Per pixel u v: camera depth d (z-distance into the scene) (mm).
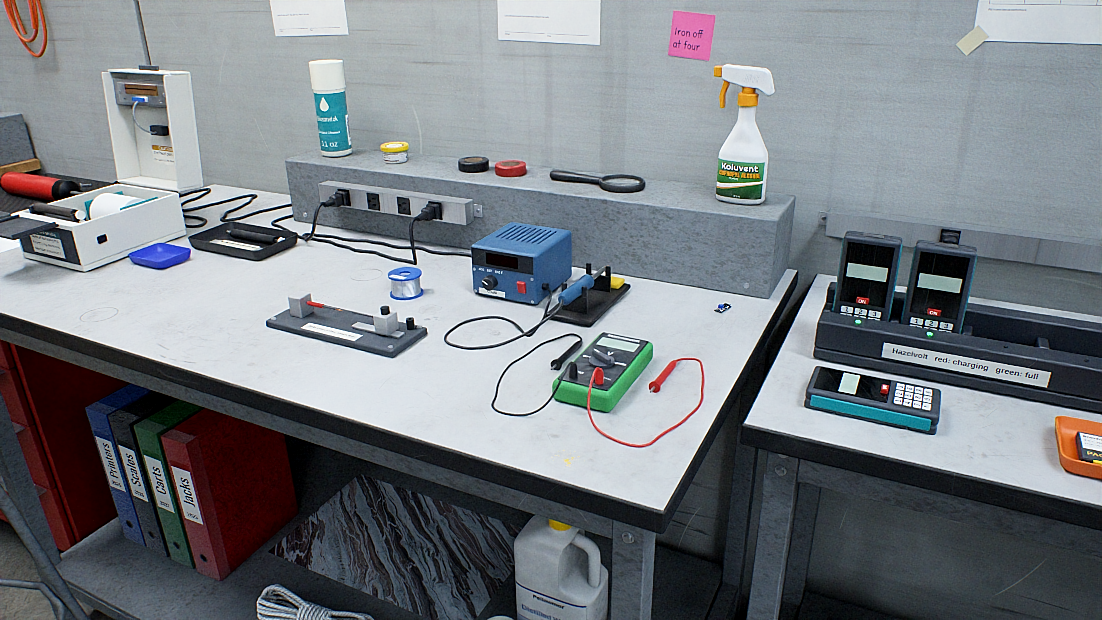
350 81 1721
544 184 1444
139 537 1770
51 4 2081
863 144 1291
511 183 1455
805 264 1413
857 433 927
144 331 1216
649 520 815
